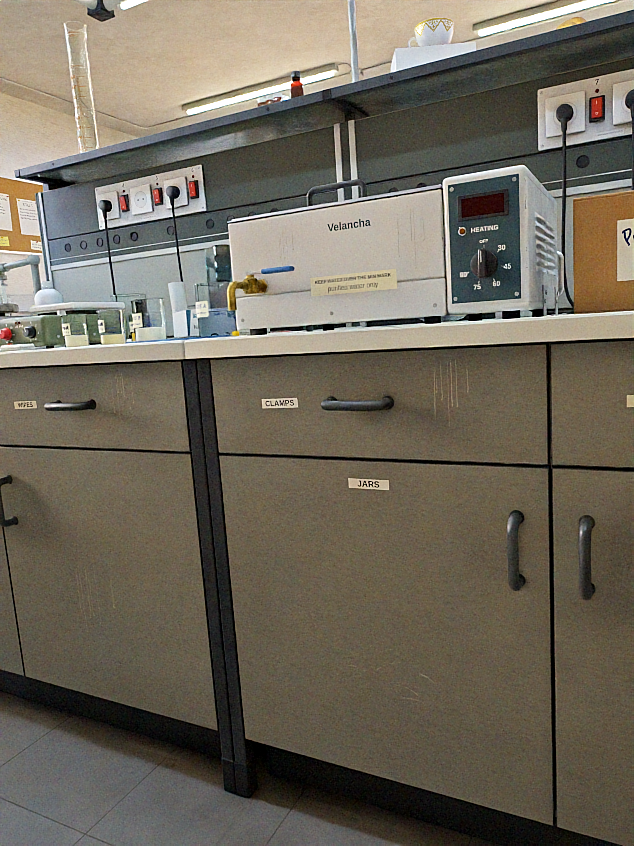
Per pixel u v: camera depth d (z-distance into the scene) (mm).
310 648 1127
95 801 1276
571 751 941
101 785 1321
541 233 1000
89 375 1264
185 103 5857
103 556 1331
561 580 907
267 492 1114
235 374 1104
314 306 1053
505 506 926
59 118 5846
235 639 1206
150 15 4215
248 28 4490
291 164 1775
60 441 1333
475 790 1024
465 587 975
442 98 1685
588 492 871
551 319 828
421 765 1063
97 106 5781
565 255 1498
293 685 1158
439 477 965
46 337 1450
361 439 1014
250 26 4462
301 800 1240
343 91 1574
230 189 1877
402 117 1615
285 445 1081
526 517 915
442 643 1008
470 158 1557
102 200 2049
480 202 902
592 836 948
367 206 983
